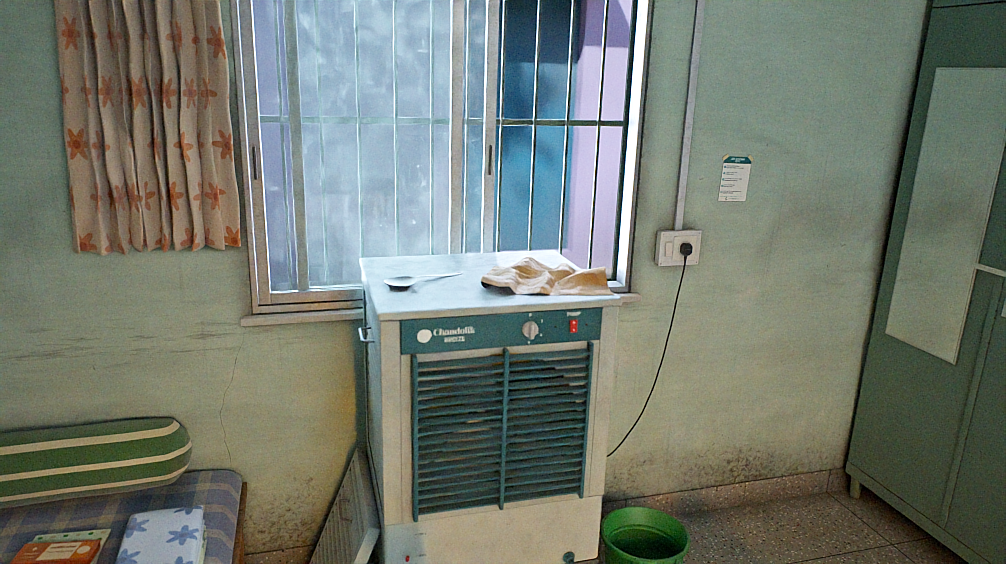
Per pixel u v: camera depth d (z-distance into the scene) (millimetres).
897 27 2366
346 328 2129
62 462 1828
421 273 1869
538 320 1670
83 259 1878
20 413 1941
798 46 2284
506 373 1661
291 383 2130
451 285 1774
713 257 2419
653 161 2255
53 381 1942
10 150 1764
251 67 1879
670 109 2222
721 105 2267
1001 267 2147
